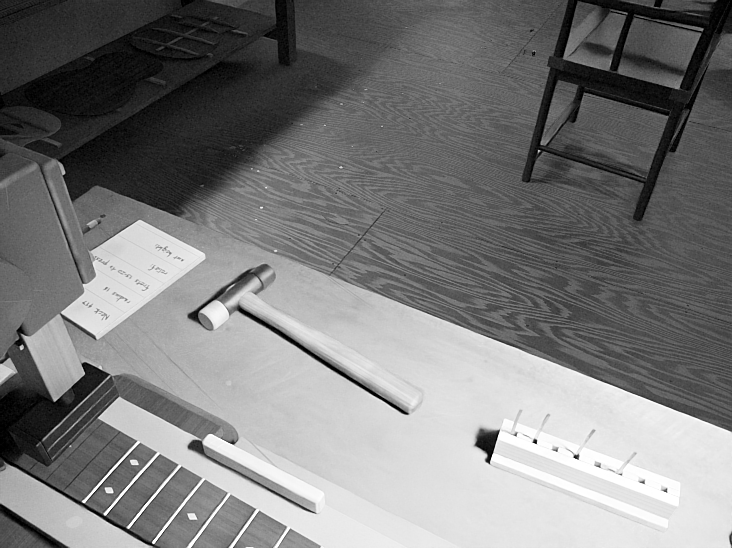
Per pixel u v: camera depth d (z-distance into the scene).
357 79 3.032
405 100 2.895
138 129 2.648
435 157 2.558
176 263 0.713
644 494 0.501
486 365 0.629
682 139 2.714
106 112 2.342
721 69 3.224
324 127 2.702
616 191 2.422
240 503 0.450
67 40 2.738
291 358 0.628
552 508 0.522
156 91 2.499
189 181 2.390
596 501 0.520
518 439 0.534
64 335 0.384
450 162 2.534
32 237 0.313
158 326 0.654
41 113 2.323
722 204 2.380
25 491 0.458
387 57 3.216
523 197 2.376
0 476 0.466
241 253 0.740
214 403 0.587
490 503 0.524
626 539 0.505
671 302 1.993
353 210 2.289
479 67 3.163
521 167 2.523
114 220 0.777
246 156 2.524
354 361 0.603
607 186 2.444
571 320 1.925
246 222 2.222
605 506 0.519
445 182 2.433
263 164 2.487
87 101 2.397
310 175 2.441
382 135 2.669
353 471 0.541
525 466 0.540
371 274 2.048
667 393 1.736
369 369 0.597
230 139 2.612
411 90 2.966
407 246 2.153
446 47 3.323
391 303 0.687
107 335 0.643
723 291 2.036
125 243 0.735
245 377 0.610
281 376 0.612
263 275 0.682
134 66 2.618
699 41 1.879
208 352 0.631
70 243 0.337
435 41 3.374
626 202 2.372
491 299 1.980
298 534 0.435
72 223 0.332
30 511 0.447
